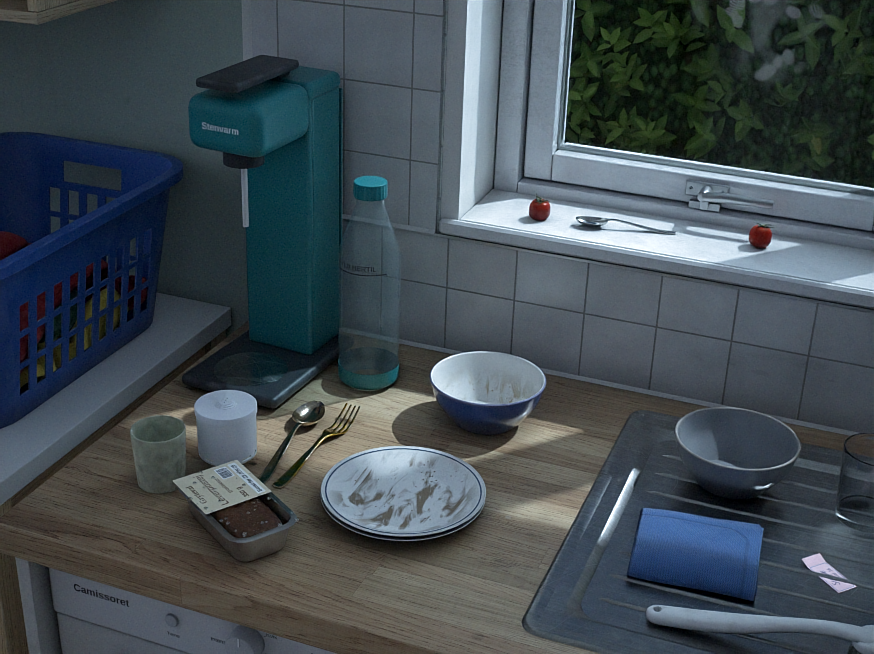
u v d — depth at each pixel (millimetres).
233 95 1533
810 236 1720
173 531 1406
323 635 1286
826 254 1675
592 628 1274
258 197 1691
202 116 1531
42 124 1948
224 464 1461
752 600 1323
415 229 1766
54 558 1392
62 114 1927
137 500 1459
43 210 1936
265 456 1555
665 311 1678
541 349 1770
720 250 1675
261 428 1616
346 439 1599
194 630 1419
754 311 1632
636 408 1695
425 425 1637
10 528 1401
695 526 1431
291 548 1385
